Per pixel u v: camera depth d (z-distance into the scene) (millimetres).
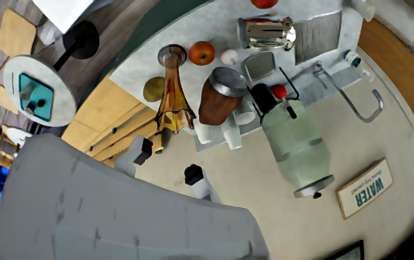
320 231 345
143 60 355
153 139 886
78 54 894
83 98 1114
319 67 455
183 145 839
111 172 60
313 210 403
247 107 507
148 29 396
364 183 305
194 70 427
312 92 563
